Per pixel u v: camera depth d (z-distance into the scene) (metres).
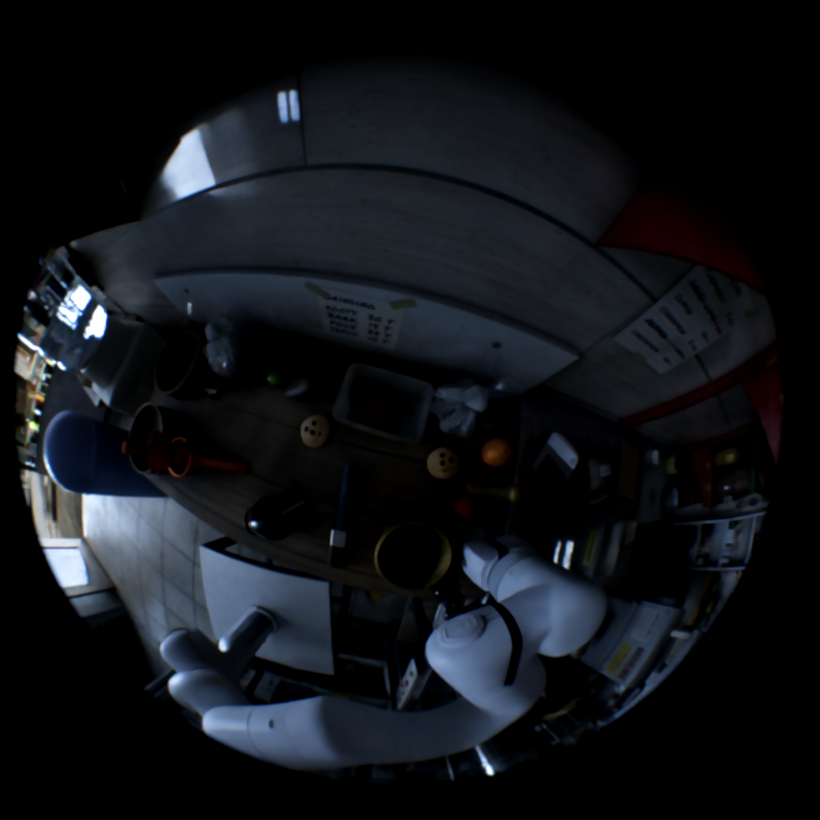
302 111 0.072
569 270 0.188
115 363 0.311
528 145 0.083
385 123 0.093
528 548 0.225
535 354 0.330
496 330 0.309
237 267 0.293
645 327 0.188
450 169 0.131
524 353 0.338
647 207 0.056
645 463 0.482
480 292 0.274
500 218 0.166
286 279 0.295
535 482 0.421
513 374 0.408
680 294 0.106
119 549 0.620
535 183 0.116
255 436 0.397
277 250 0.259
